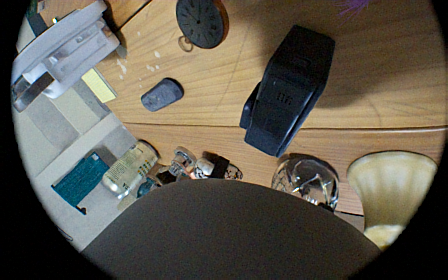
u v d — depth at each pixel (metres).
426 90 0.097
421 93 0.099
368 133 0.135
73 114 0.385
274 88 0.087
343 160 0.164
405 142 0.123
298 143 0.180
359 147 0.147
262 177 0.258
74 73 0.170
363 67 0.110
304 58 0.087
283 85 0.084
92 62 0.184
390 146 0.131
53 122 1.399
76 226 1.394
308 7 0.106
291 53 0.088
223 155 0.274
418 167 0.117
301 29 0.106
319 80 0.078
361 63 0.109
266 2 0.116
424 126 0.109
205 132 0.258
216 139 0.255
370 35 0.098
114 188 0.346
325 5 0.101
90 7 0.172
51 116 1.391
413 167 0.119
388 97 0.112
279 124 0.101
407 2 0.079
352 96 0.125
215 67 0.172
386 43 0.096
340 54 0.113
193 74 0.194
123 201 1.609
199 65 0.181
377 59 0.103
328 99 0.136
